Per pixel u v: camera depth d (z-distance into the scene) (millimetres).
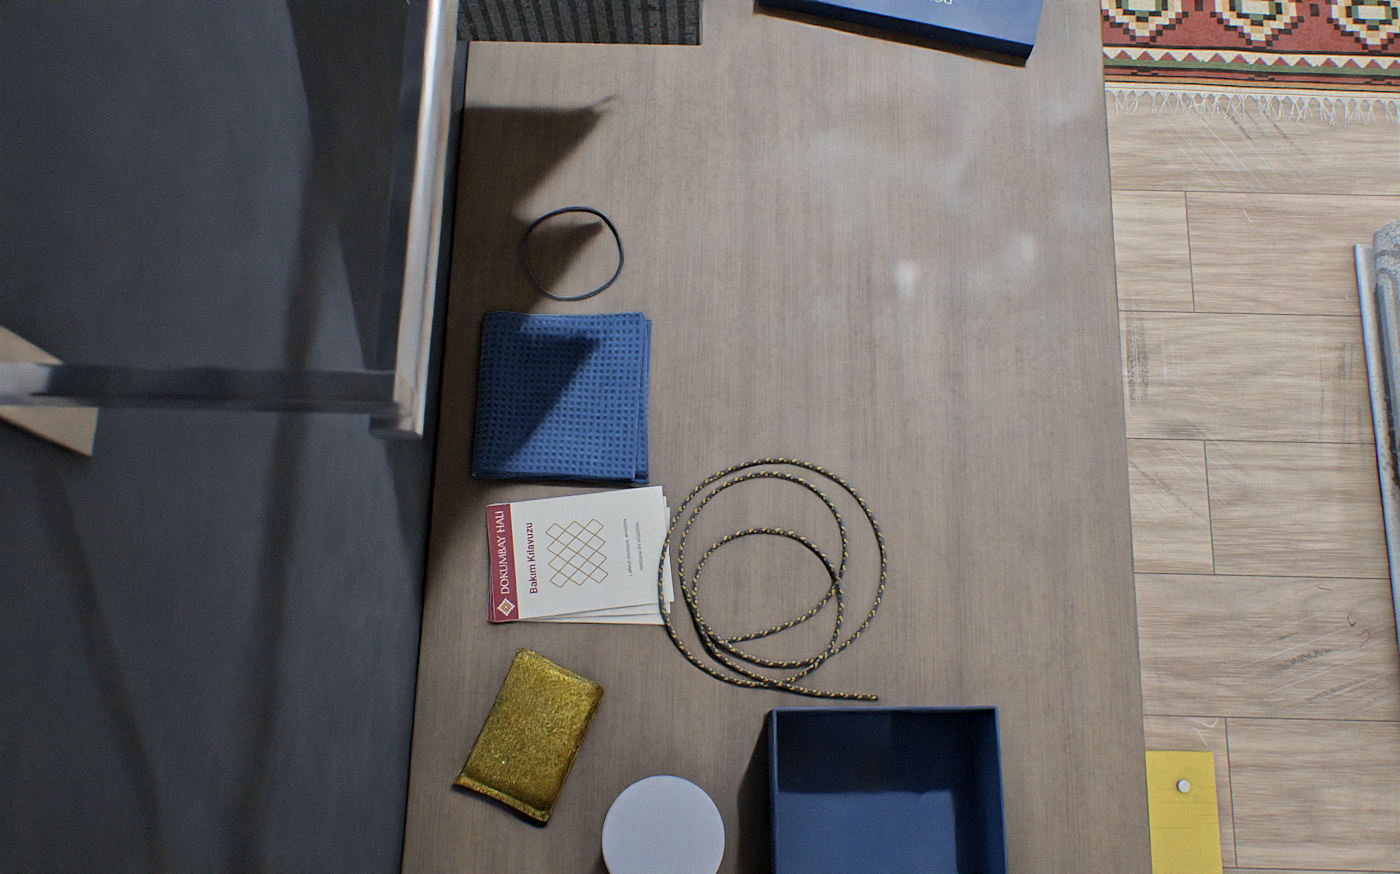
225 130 632
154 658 566
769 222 1154
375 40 895
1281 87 2178
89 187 499
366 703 911
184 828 602
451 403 1112
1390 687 1926
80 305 494
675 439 1103
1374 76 2183
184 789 601
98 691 515
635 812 925
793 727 1038
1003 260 1144
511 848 1018
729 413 1109
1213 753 1903
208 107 611
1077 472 1094
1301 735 1909
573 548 1073
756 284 1139
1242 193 2133
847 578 1072
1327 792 1888
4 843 450
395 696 993
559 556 1072
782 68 1194
